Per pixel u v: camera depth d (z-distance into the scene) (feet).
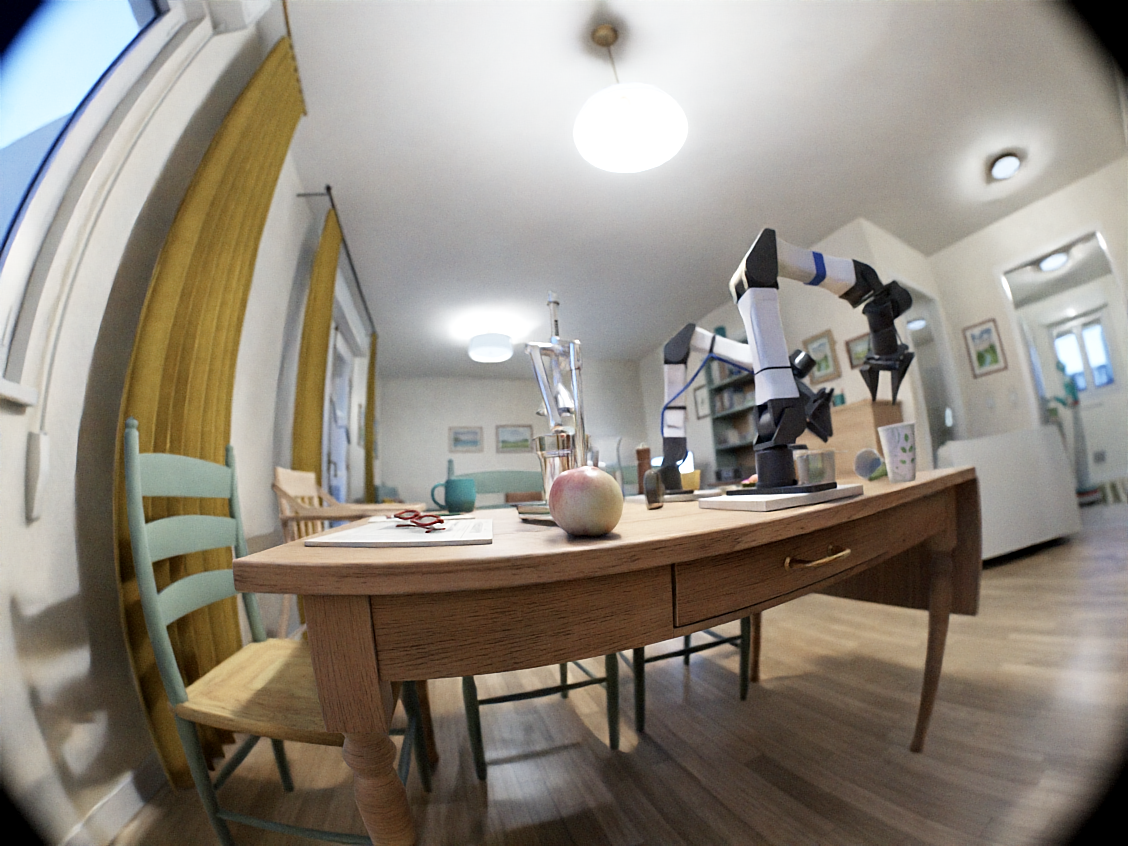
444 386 19.220
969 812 0.915
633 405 17.970
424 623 1.088
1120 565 2.079
